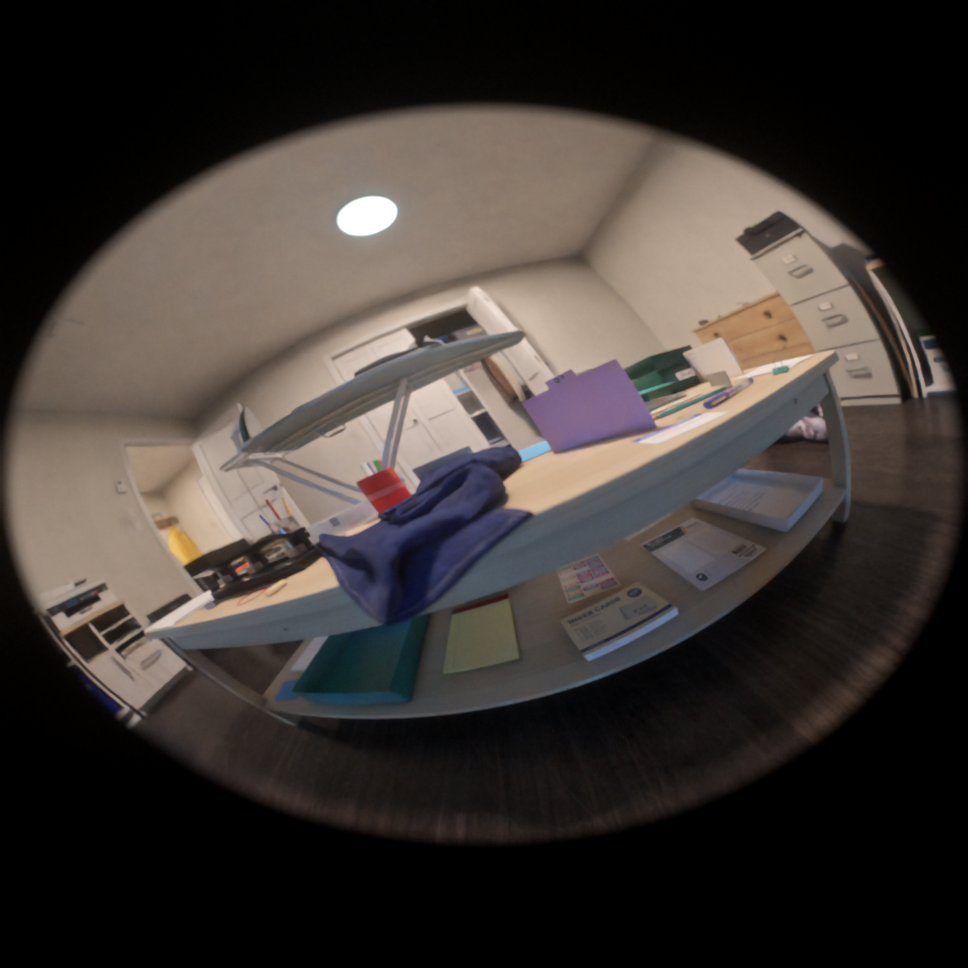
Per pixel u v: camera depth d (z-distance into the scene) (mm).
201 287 637
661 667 262
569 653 298
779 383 171
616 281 1812
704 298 1214
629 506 202
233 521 1969
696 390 404
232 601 217
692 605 278
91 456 634
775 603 241
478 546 146
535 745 184
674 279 1280
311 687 308
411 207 762
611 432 297
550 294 1930
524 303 1938
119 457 906
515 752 175
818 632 130
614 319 1995
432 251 1336
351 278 1340
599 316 1986
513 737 212
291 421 693
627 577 424
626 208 864
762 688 116
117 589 522
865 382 350
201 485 2673
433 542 170
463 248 1397
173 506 2670
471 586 205
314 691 304
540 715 251
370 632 540
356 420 2028
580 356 2043
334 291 1411
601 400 282
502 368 2204
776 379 192
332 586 163
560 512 161
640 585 361
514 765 146
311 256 916
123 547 727
